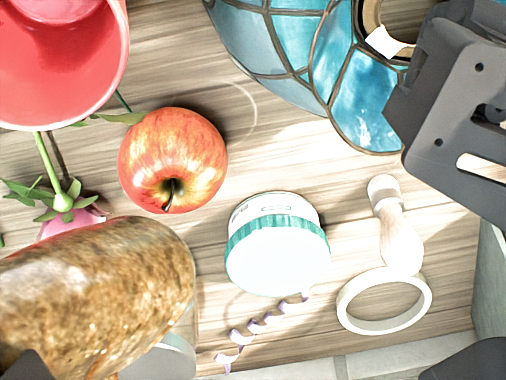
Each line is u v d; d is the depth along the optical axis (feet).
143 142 1.421
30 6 1.322
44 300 0.360
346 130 1.157
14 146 1.596
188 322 2.107
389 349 2.359
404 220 1.619
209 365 2.280
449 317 2.192
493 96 0.602
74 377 0.392
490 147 0.632
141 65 1.472
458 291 2.099
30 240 1.818
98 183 1.695
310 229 1.663
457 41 0.587
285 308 1.997
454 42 0.589
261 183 1.731
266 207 1.702
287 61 1.268
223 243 1.872
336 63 1.144
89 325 0.378
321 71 1.097
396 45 1.208
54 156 1.627
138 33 1.417
